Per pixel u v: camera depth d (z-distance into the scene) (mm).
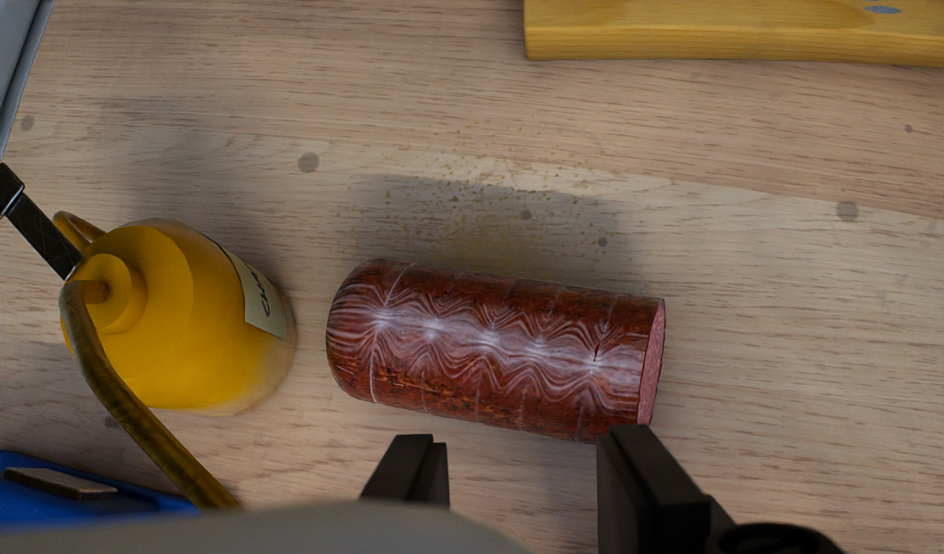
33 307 398
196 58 418
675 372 350
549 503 344
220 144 403
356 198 387
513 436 352
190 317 277
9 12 535
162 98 415
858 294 346
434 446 108
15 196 271
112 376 184
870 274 347
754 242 358
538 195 376
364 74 402
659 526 73
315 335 374
